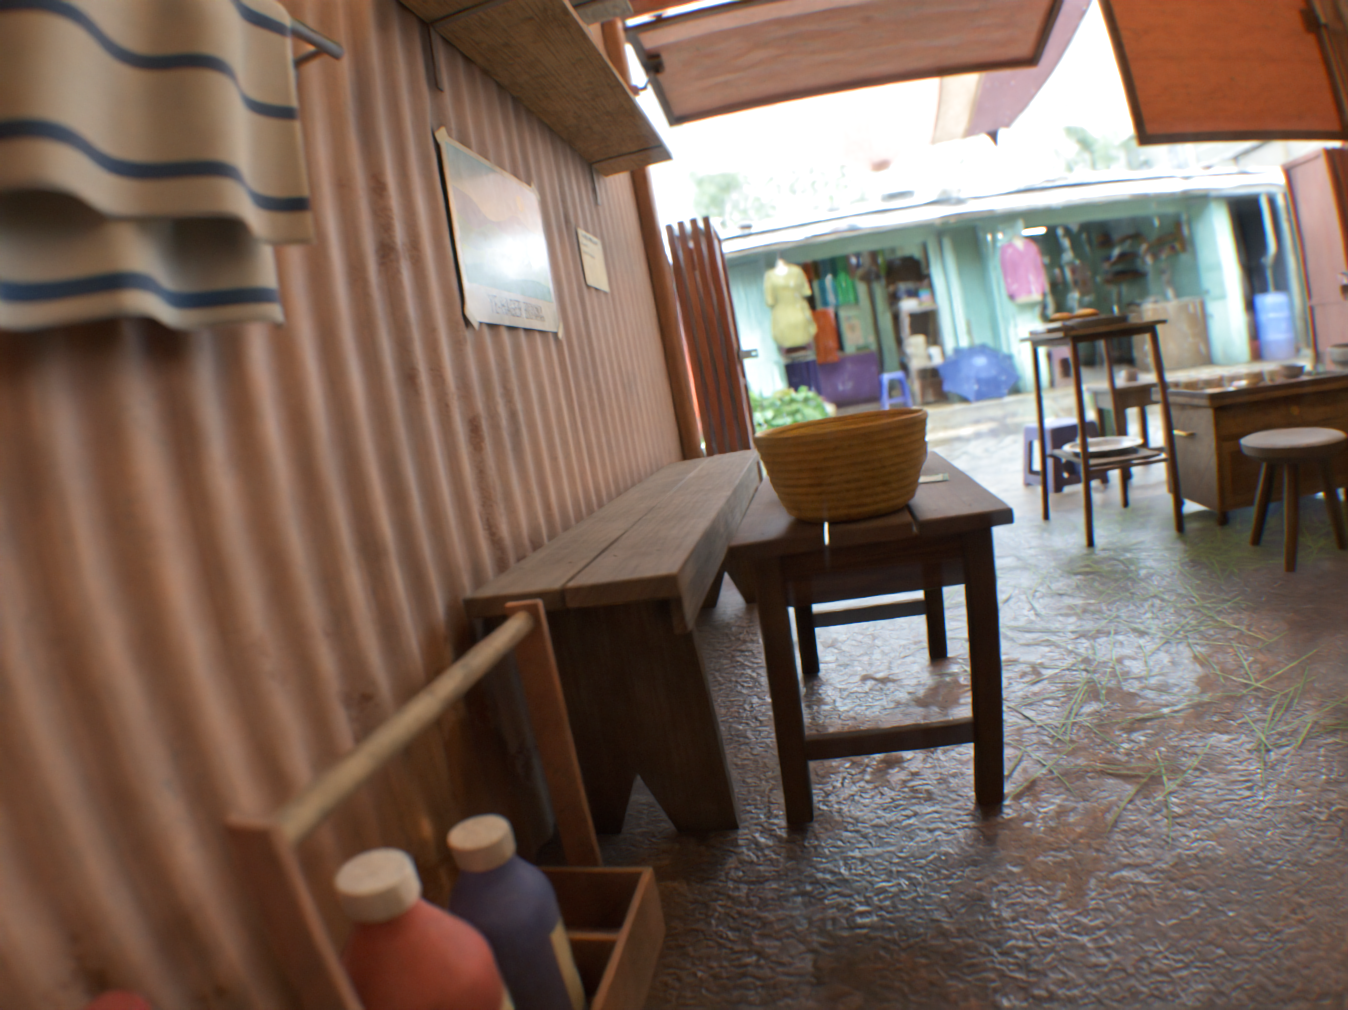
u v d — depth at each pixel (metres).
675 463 2.174
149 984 0.378
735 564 2.081
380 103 0.866
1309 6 1.723
